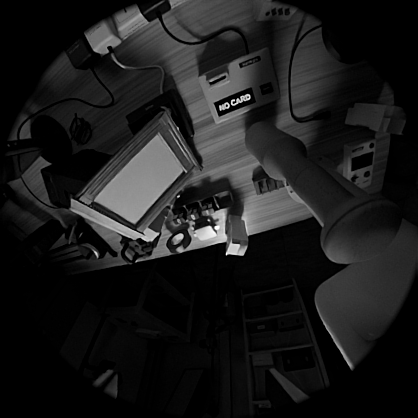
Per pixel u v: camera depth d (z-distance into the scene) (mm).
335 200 88
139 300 1452
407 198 1337
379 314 125
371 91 240
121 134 317
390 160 1135
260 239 1729
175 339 1821
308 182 115
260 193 365
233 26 208
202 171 361
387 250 138
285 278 2181
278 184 349
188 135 296
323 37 201
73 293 1507
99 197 227
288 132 303
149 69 248
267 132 210
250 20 201
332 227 75
